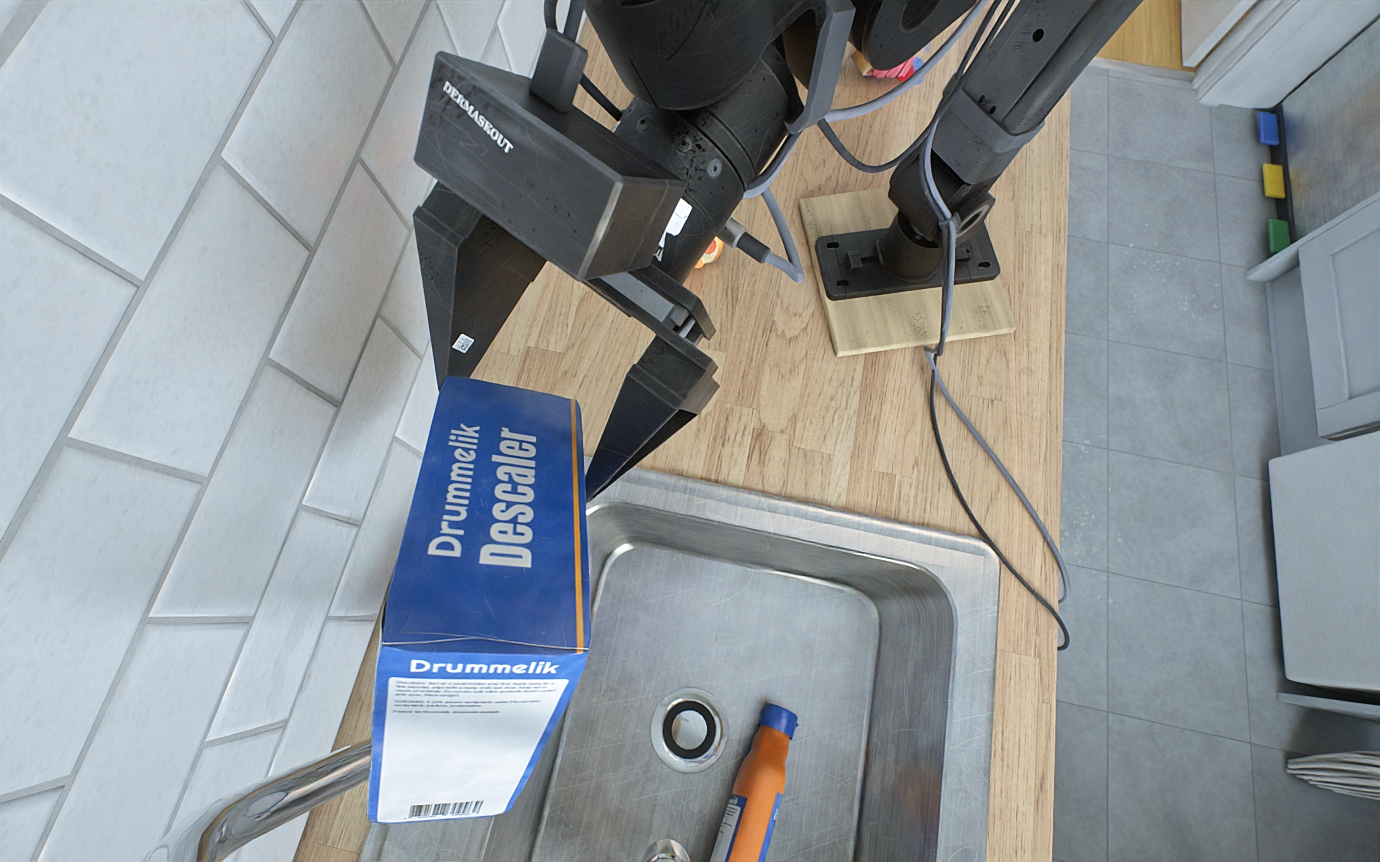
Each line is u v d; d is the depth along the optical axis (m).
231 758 0.371
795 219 0.640
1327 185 1.591
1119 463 1.511
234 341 0.311
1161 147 1.806
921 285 0.595
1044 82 0.386
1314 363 1.421
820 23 0.208
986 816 0.473
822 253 0.604
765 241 0.631
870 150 0.668
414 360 0.488
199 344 0.291
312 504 0.399
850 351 0.584
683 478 0.552
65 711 0.262
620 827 0.619
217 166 0.283
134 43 0.236
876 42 0.230
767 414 0.574
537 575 0.214
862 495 0.552
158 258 0.264
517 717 0.221
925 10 0.237
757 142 0.232
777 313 0.606
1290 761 1.293
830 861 0.612
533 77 0.165
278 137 0.312
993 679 0.503
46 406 0.231
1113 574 1.430
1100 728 1.330
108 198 0.238
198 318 0.288
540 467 0.255
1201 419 1.548
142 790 0.310
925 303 0.599
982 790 0.478
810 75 0.239
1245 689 1.357
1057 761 1.310
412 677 0.187
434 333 0.267
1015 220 0.642
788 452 0.563
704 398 0.263
